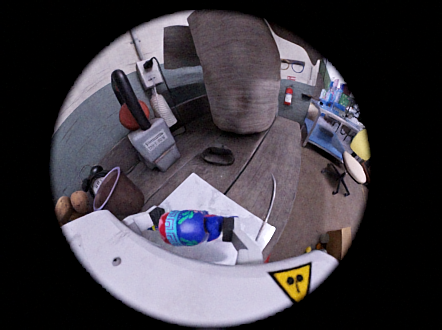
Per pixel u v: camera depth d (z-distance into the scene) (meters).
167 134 0.201
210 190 0.181
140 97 0.234
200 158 0.249
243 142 0.260
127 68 0.122
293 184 0.145
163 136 0.194
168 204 0.176
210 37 0.064
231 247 0.107
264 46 0.058
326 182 0.680
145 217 0.071
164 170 0.238
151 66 0.160
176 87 0.316
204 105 0.466
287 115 1.503
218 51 0.093
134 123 0.158
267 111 0.204
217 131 0.329
